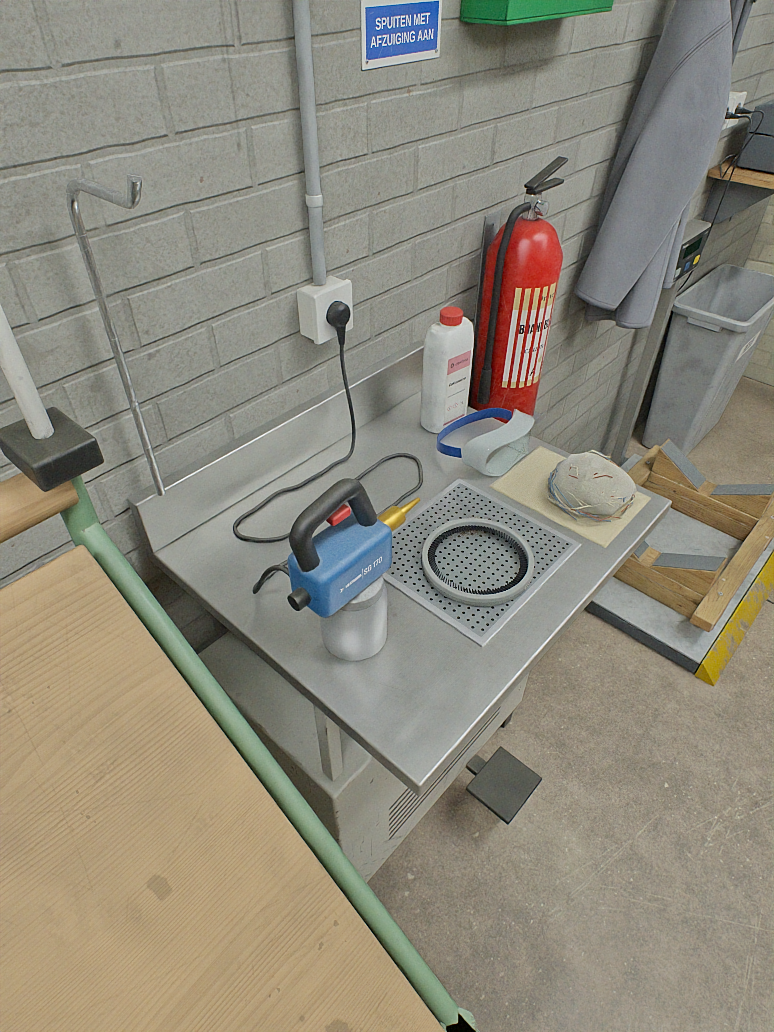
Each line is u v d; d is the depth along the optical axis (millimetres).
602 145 1459
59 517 853
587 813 1574
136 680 578
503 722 1723
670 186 1458
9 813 506
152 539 961
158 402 886
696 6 1276
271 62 780
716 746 1704
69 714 546
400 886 1453
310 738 1054
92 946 502
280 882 576
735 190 2070
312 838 636
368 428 1222
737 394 2995
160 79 695
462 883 1458
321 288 980
